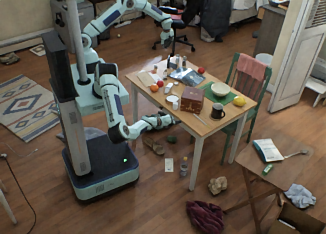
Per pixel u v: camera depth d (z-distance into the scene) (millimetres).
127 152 2584
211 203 2450
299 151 2120
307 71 3318
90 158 2519
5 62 4030
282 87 3242
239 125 2546
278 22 3728
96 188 2386
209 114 2257
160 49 4533
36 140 3011
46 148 2935
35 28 4354
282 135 2238
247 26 5276
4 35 4127
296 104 3625
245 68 2709
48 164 2786
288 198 2607
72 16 1697
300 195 2569
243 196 2470
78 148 2169
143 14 5304
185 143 3057
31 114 3292
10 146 2936
